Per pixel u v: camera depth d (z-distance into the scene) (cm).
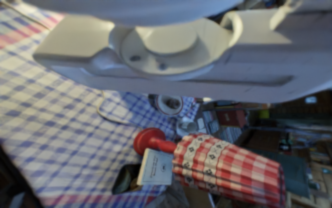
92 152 34.9
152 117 50.3
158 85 9.6
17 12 28.2
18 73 27.2
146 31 7.0
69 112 32.5
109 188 36.8
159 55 5.9
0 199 35.3
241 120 219.2
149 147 44.2
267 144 280.6
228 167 19.2
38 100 28.9
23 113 27.1
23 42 28.3
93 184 34.2
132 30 7.3
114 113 40.3
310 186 171.2
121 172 37.2
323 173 196.8
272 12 5.0
